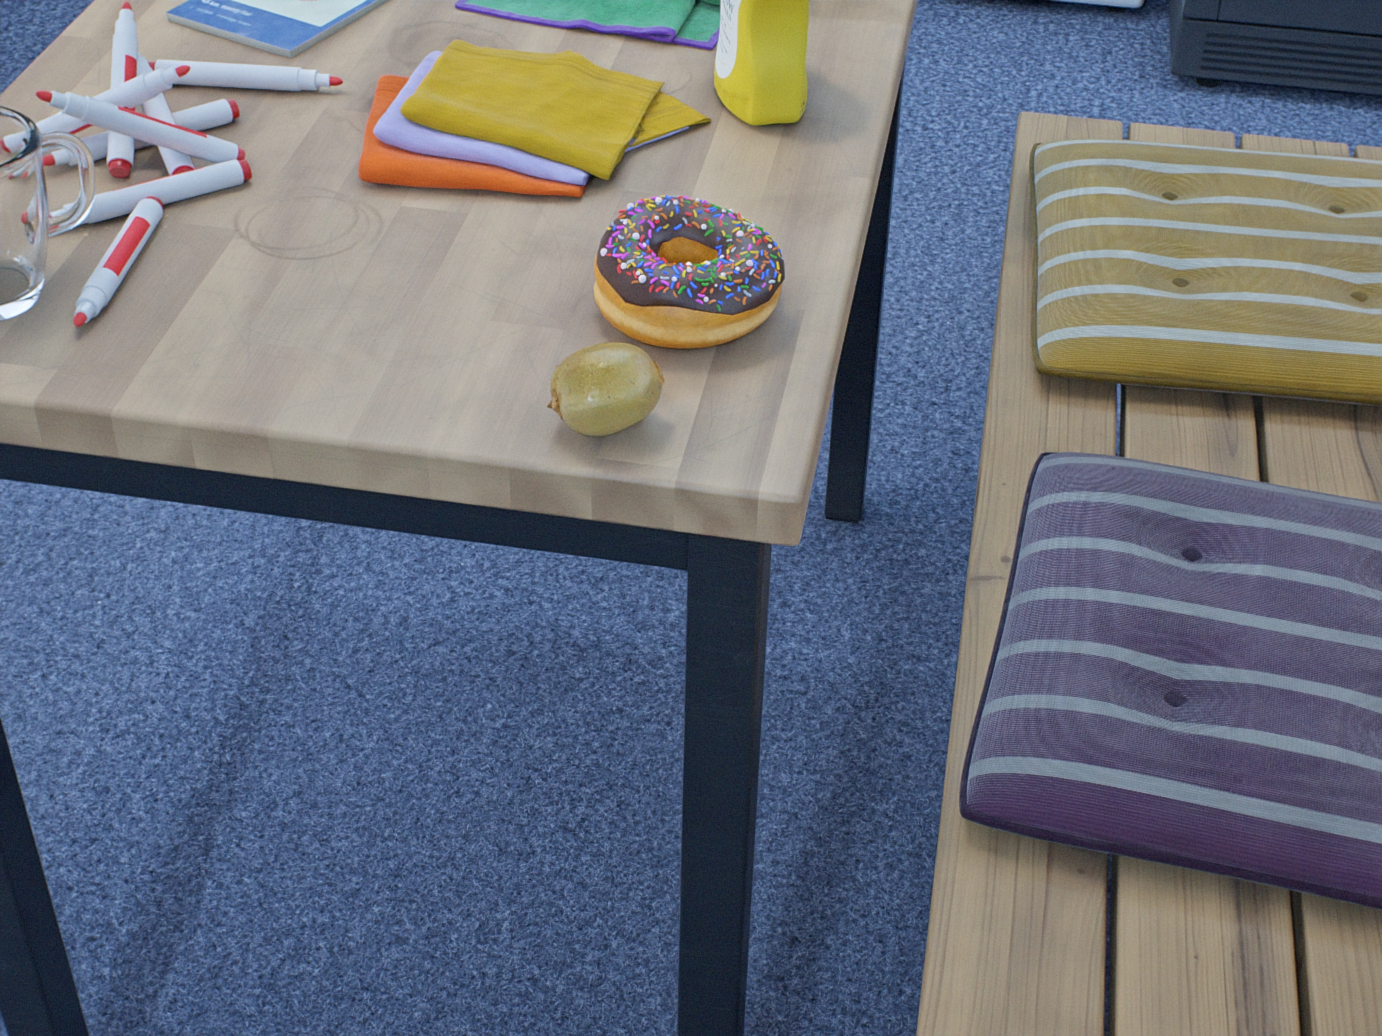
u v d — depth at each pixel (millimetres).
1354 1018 1079
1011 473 1457
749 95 1243
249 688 1905
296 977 1638
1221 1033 1069
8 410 1019
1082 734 1179
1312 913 1136
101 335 1062
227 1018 1605
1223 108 2894
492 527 1049
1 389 1021
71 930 1672
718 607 1041
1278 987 1094
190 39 1345
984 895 1142
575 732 1867
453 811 1785
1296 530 1327
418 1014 1611
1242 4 2822
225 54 1328
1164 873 1157
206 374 1035
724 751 1107
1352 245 1622
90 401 1014
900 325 2425
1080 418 1513
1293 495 1368
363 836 1760
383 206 1174
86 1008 1610
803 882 1728
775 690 1916
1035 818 1152
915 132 2818
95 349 1051
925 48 3032
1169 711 1204
